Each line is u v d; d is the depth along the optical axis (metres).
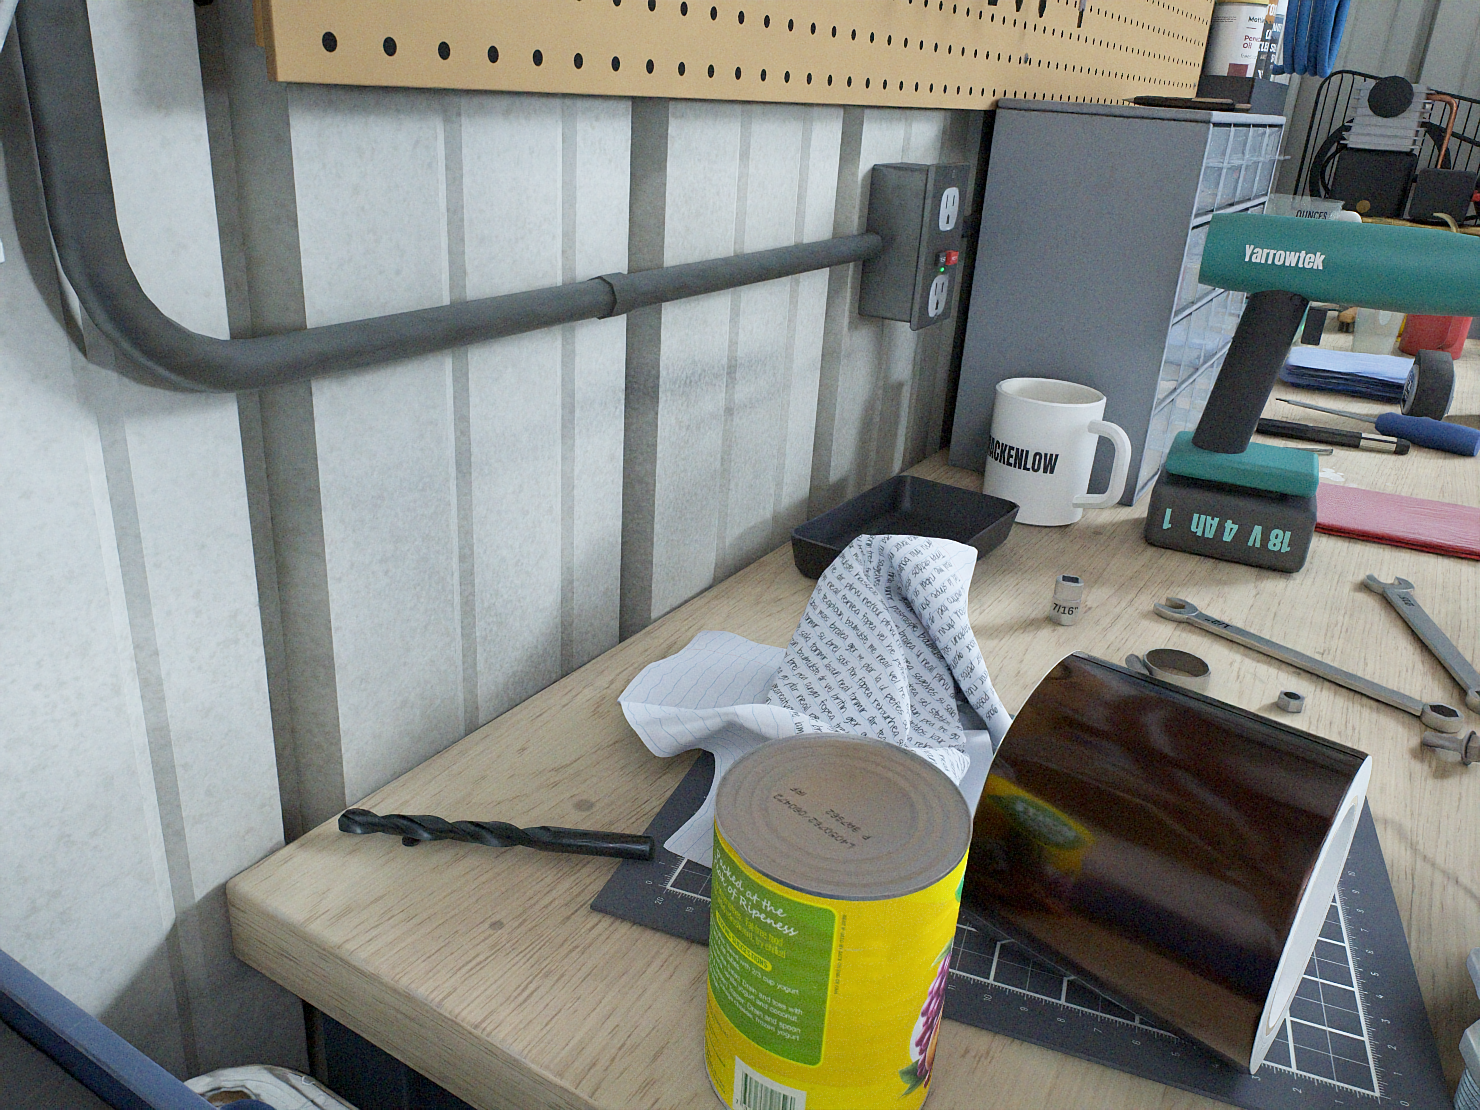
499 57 0.430
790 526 0.812
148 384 0.368
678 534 0.680
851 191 0.772
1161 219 0.844
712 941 0.347
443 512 0.501
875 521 0.835
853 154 0.763
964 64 0.813
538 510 0.559
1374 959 0.434
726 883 0.326
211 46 0.378
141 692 0.397
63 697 0.369
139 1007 0.426
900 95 0.735
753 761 0.354
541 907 0.438
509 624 0.561
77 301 0.345
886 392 0.904
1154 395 0.884
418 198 0.445
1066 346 0.908
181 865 0.428
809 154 0.703
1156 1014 0.362
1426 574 0.821
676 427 0.649
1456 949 0.448
